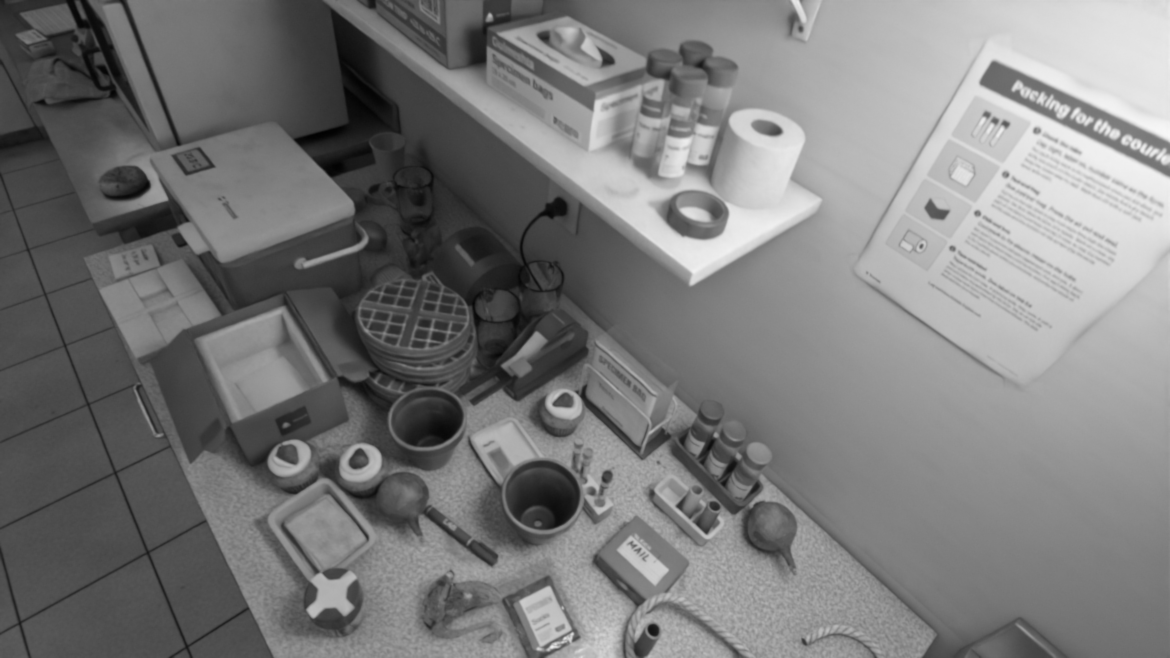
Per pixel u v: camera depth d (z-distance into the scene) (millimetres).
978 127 572
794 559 928
